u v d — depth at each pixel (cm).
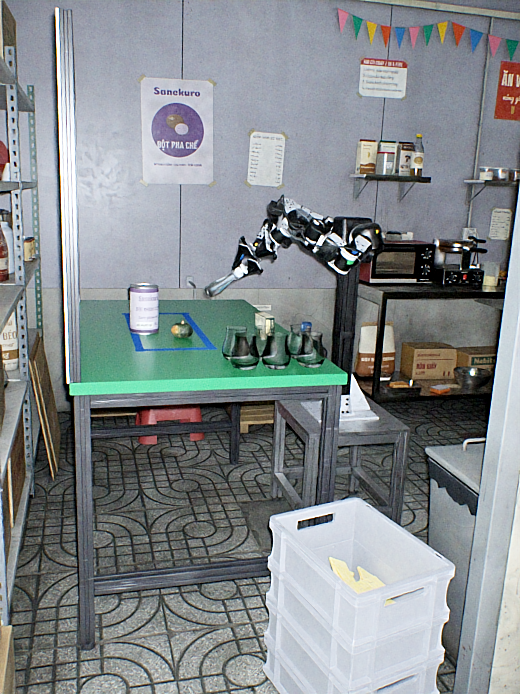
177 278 385.3
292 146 383.9
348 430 242.3
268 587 224.4
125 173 363.9
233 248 389.5
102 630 199.4
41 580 223.0
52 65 341.9
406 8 381.6
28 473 276.4
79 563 183.2
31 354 290.4
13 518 232.2
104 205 365.1
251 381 182.4
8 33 261.9
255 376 182.8
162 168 368.1
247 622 205.8
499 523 152.7
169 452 334.4
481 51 399.4
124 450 334.6
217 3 355.0
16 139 248.2
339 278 251.1
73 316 166.3
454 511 186.9
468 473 181.7
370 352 404.0
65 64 152.1
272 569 176.1
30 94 338.3
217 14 356.3
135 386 174.2
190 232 380.8
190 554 242.5
